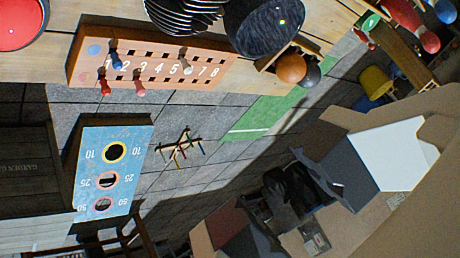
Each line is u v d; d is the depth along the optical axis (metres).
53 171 1.474
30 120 1.564
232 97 2.420
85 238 3.597
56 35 0.439
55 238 1.567
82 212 2.081
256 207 5.307
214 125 2.664
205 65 0.632
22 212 1.230
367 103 3.870
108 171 2.042
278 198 5.058
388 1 0.642
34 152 1.466
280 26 0.594
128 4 0.464
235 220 0.064
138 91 0.545
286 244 5.420
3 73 0.433
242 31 0.528
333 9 0.723
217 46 0.622
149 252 3.401
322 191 4.326
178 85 0.645
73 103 1.649
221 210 0.071
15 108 1.432
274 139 3.647
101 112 1.836
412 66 0.874
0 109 1.374
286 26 0.593
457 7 3.097
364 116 0.060
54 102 1.569
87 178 1.955
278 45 0.616
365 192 0.064
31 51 0.434
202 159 3.151
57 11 0.405
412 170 0.054
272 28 0.595
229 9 0.534
